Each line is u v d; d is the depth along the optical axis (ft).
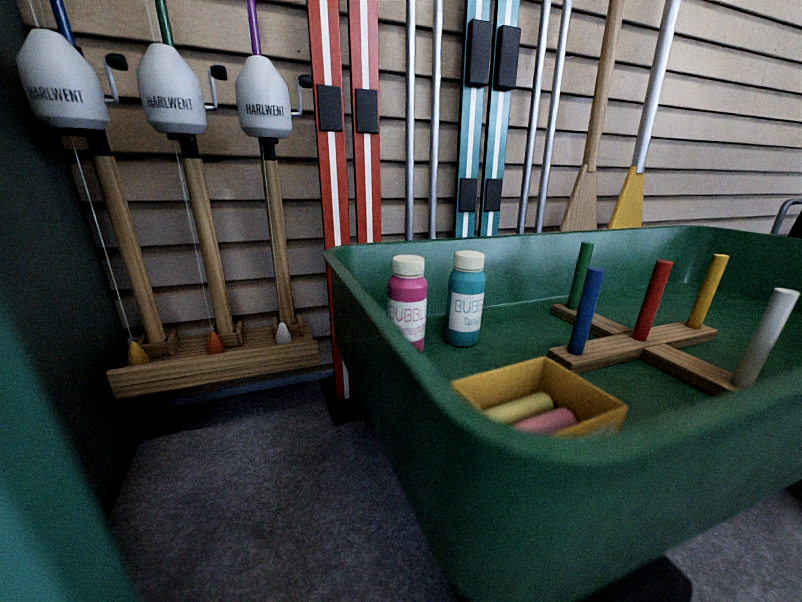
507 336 1.666
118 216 1.595
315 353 1.917
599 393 0.941
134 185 1.749
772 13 2.825
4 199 1.162
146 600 1.257
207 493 1.666
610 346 1.470
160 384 1.674
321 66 1.659
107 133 1.639
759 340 1.141
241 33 1.679
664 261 1.406
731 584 1.350
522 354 1.509
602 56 2.195
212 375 1.751
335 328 1.499
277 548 1.437
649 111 2.442
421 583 1.329
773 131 3.403
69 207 1.558
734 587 1.340
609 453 0.452
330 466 1.831
